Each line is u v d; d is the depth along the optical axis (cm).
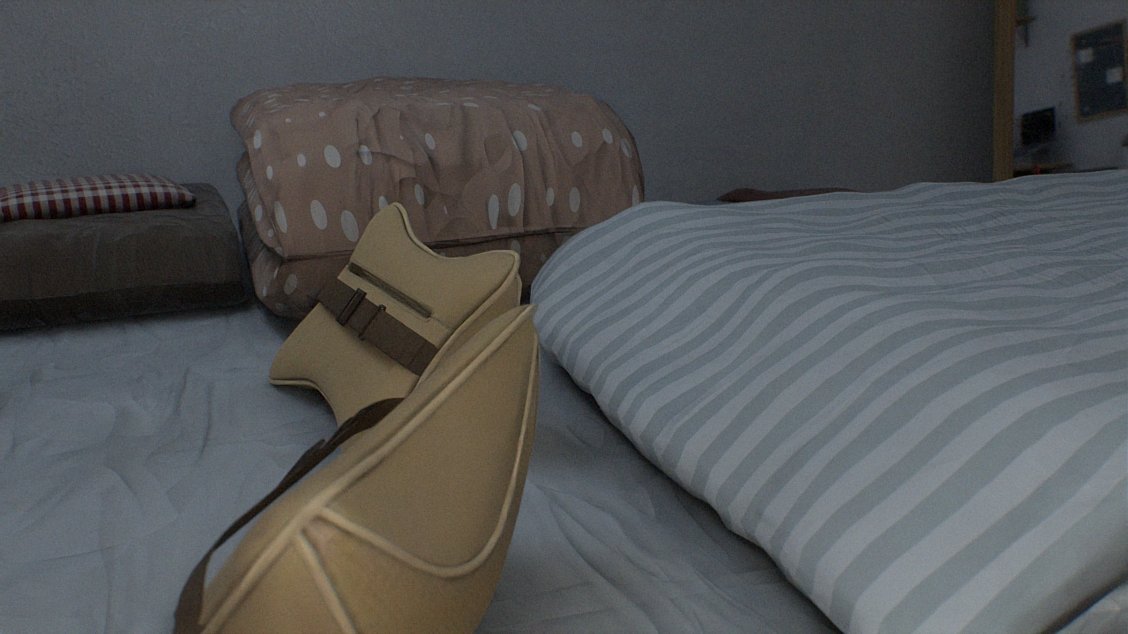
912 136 208.2
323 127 102.6
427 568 40.5
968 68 208.6
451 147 104.9
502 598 55.9
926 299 63.6
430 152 103.9
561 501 67.3
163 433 79.9
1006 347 54.6
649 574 58.1
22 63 149.7
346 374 76.2
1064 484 45.2
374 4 164.7
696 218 90.9
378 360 73.5
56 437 79.5
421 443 45.8
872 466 51.0
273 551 33.4
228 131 162.1
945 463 48.6
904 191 104.5
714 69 188.8
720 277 75.1
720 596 55.8
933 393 52.6
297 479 49.9
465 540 45.3
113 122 155.9
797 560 50.5
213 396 87.9
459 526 45.2
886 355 57.9
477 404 50.8
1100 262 74.7
